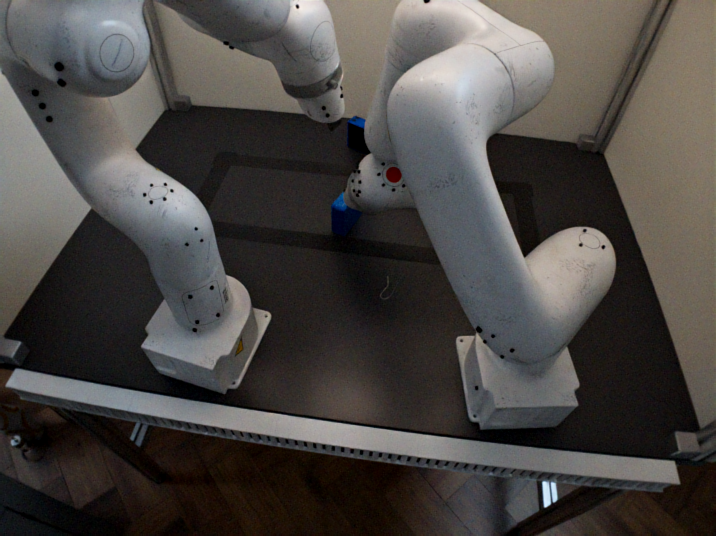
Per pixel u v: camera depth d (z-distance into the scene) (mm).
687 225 665
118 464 1202
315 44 472
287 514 1140
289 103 1032
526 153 971
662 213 736
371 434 577
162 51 955
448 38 381
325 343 658
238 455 1233
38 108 398
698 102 657
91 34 281
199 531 1105
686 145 683
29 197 671
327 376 625
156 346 563
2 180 614
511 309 352
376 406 598
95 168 463
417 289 725
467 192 325
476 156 318
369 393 610
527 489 1189
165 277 484
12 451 1206
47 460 1197
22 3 287
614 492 732
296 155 944
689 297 642
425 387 617
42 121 409
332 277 737
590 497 772
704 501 1161
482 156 322
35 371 617
